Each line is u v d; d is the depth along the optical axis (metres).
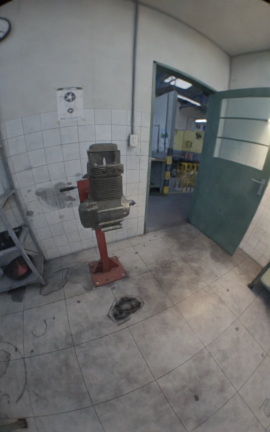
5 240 0.928
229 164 1.265
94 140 0.959
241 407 0.424
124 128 0.985
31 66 0.316
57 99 0.601
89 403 0.521
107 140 1.005
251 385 0.527
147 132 1.085
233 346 0.797
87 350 0.806
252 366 0.638
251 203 1.187
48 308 1.025
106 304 1.116
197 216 2.053
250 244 1.587
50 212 1.181
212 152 1.404
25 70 0.318
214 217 1.747
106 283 1.275
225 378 0.620
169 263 1.518
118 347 0.845
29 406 0.404
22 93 0.440
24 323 0.875
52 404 0.464
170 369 0.723
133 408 0.520
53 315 0.983
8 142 0.630
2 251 0.824
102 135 0.957
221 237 1.721
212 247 1.766
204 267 1.477
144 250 1.676
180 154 7.358
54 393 0.527
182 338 0.897
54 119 0.702
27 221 1.099
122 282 1.305
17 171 0.809
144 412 0.499
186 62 0.617
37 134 0.715
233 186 1.329
